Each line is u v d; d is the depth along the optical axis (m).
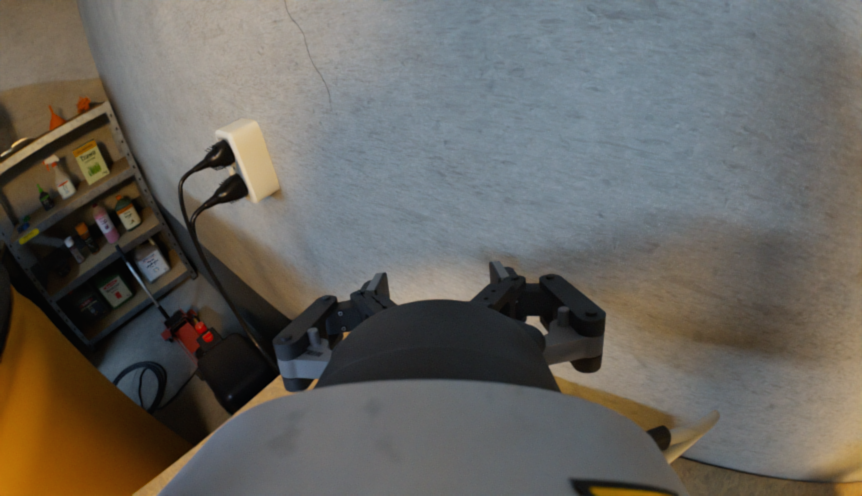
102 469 0.406
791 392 0.101
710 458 0.180
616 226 0.194
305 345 0.139
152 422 0.765
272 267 0.750
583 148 0.188
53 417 0.366
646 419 0.236
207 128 0.600
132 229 1.731
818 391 0.074
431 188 0.296
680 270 0.169
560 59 0.171
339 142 0.351
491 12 0.184
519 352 0.071
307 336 0.142
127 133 1.536
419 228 0.335
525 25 0.175
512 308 0.147
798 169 0.087
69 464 0.334
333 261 0.508
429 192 0.300
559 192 0.214
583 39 0.156
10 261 1.302
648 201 0.170
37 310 0.558
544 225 0.235
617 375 0.244
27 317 0.483
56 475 0.290
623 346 0.227
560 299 0.131
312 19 0.285
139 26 0.632
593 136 0.180
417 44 0.232
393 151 0.305
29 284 1.380
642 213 0.176
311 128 0.371
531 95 0.195
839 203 0.065
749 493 0.110
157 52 0.615
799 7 0.056
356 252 0.445
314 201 0.451
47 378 0.412
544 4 0.160
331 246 0.486
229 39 0.395
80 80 1.487
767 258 0.116
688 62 0.120
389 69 0.260
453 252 0.319
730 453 0.158
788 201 0.097
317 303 0.176
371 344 0.078
